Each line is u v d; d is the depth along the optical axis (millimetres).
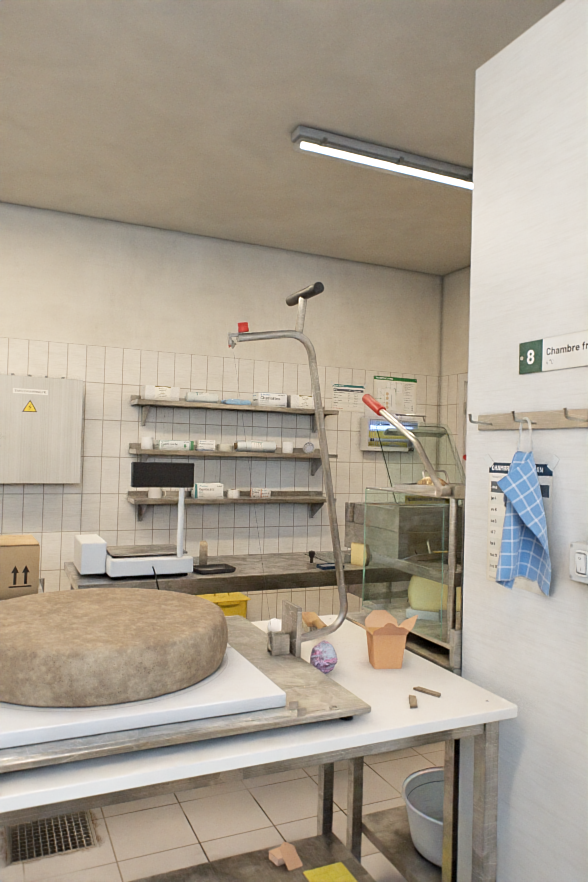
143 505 4471
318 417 1772
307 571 3104
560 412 1467
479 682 1687
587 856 1373
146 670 1291
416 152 3363
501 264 1664
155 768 1158
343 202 4058
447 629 1863
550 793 1466
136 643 1304
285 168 3595
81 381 4208
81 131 3242
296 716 1316
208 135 3244
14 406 4044
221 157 3483
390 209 4152
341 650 1878
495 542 1649
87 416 4432
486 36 2425
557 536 1471
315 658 1658
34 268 4299
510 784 1577
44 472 4114
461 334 5402
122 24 2415
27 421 4075
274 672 1574
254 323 4935
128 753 1212
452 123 3062
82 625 1424
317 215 4293
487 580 1672
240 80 2755
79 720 1202
